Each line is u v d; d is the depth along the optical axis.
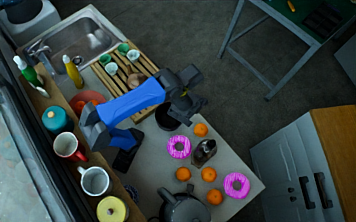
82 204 0.618
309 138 0.998
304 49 1.948
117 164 0.943
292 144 1.140
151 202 0.874
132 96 0.575
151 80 0.591
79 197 0.629
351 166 0.842
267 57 1.975
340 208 0.808
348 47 1.696
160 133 0.978
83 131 0.623
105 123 0.552
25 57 1.278
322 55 1.894
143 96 0.575
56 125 0.690
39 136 0.669
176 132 0.969
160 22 2.322
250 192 0.827
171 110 0.765
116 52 1.131
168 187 0.886
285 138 1.201
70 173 0.722
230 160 0.887
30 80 0.807
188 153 0.897
